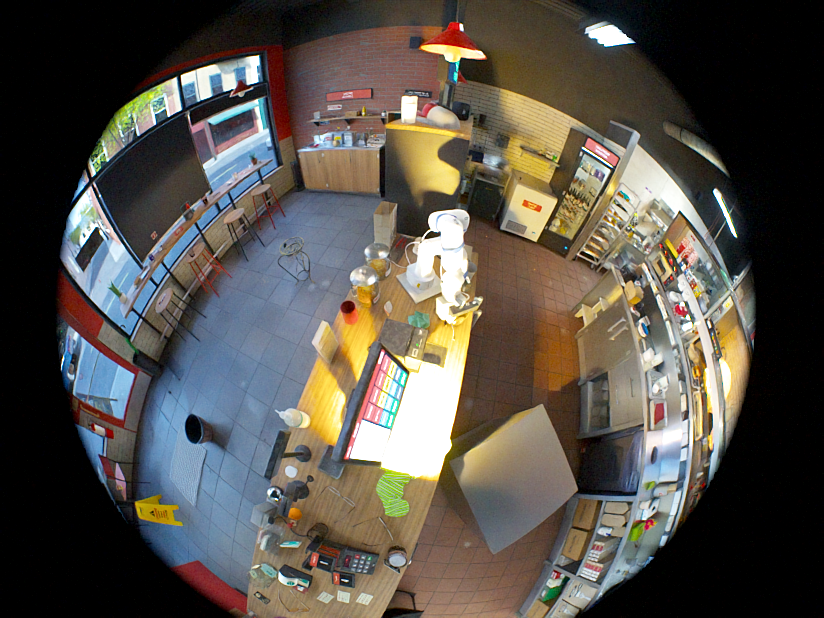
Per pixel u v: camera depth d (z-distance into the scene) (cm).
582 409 160.6
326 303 218.4
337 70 178.8
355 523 55.9
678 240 82.7
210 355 172.7
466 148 86.8
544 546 83.8
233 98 131.5
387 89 206.6
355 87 206.7
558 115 163.4
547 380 183.2
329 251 259.8
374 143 269.3
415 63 163.0
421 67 167.5
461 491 75.4
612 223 207.4
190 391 145.8
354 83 200.4
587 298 204.6
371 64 170.1
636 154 131.2
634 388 97.6
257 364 176.2
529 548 86.5
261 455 130.9
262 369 174.3
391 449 75.4
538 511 62.6
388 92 210.9
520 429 89.7
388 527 56.0
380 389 61.8
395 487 66.5
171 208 136.5
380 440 60.0
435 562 89.4
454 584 71.3
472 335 208.0
